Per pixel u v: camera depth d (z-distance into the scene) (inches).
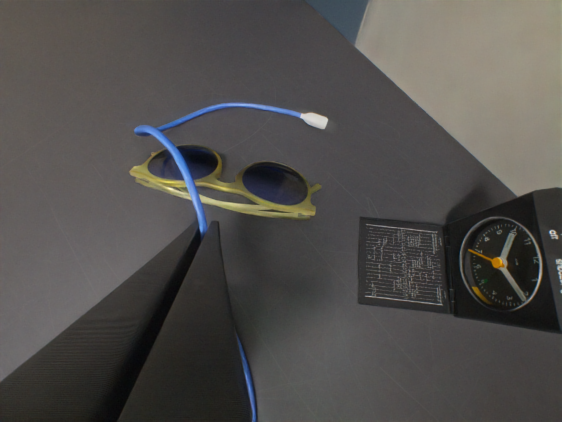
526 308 4.99
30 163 8.30
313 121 8.57
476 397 6.49
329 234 7.72
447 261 7.39
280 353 6.73
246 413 2.08
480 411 6.39
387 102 9.24
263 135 8.74
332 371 6.62
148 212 7.85
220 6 10.60
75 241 7.55
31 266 7.31
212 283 3.43
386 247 7.57
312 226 7.79
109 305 3.02
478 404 6.44
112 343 2.57
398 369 6.65
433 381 6.58
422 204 8.06
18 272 7.26
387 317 7.03
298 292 7.20
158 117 8.91
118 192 8.04
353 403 6.41
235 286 7.22
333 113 9.06
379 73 9.64
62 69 9.49
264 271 7.36
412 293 7.18
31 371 2.29
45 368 2.32
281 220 7.83
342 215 7.91
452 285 7.14
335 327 6.94
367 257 7.47
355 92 9.35
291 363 6.66
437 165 8.49
